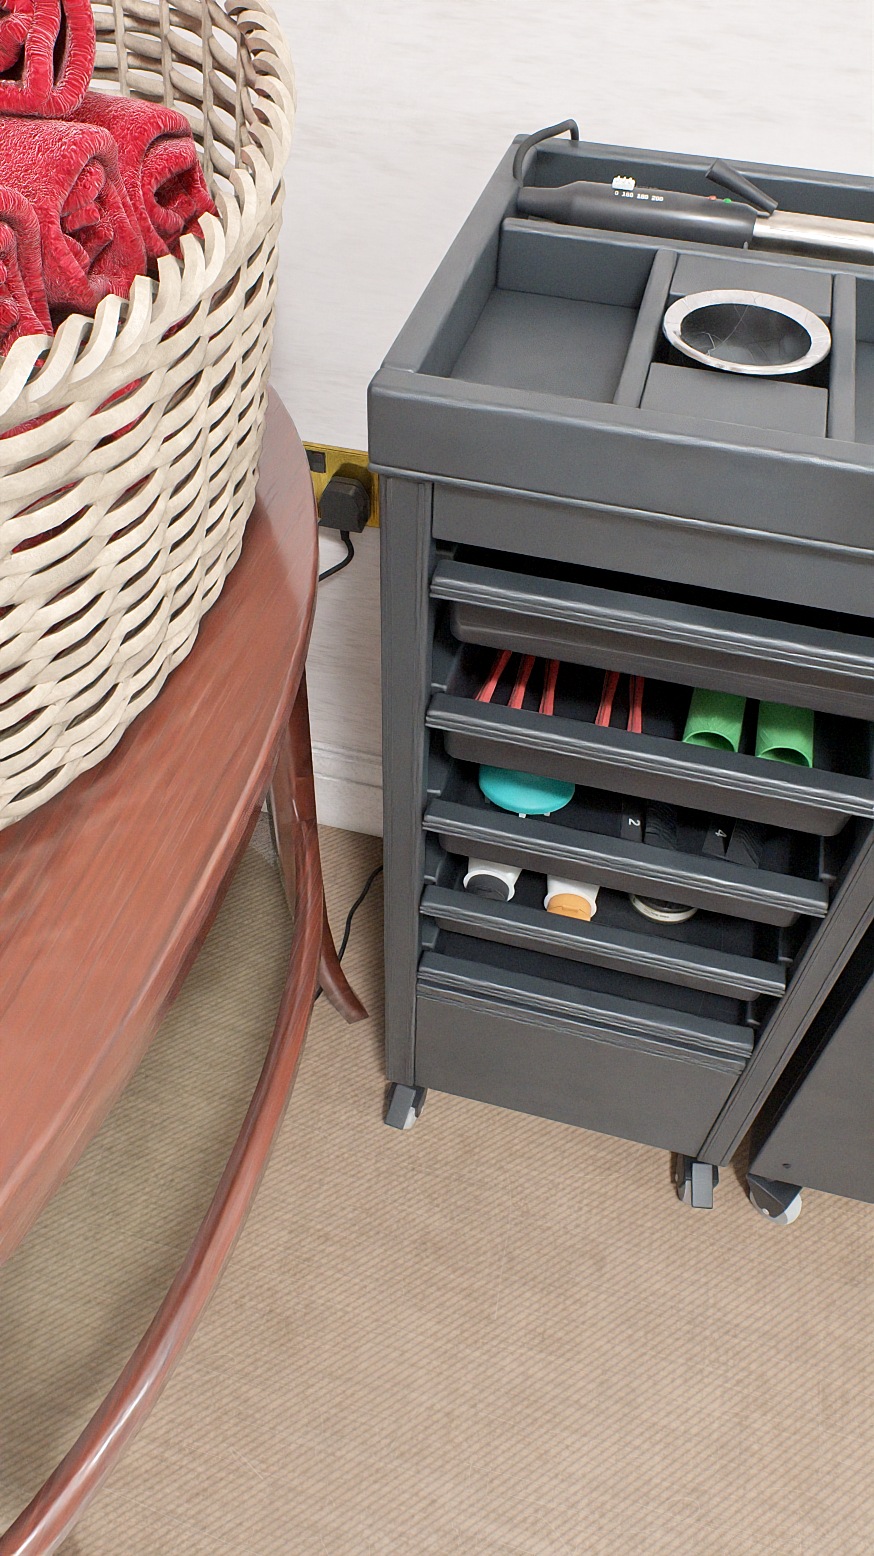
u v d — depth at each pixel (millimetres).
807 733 763
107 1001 454
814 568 580
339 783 1444
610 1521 995
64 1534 656
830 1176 1071
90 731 503
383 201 897
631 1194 1192
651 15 759
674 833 883
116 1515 988
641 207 728
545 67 798
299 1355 1078
